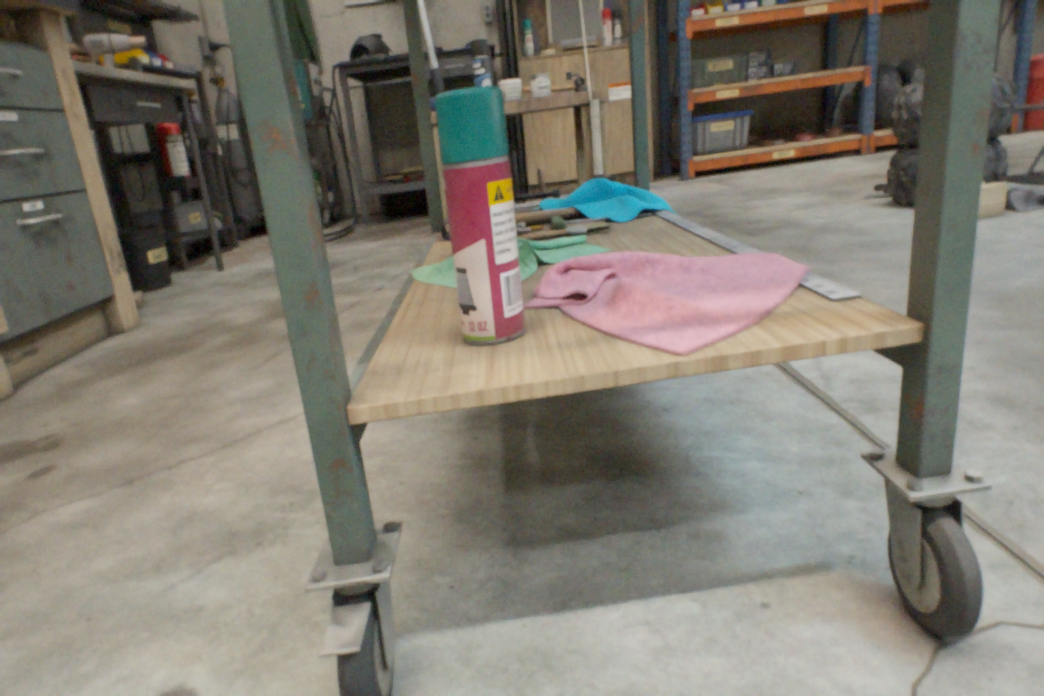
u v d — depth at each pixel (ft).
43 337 5.628
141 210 10.688
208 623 2.182
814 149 13.511
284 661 1.972
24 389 5.107
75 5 6.047
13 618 2.342
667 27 14.165
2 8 5.624
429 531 2.533
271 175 1.394
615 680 1.751
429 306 2.428
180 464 3.411
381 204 14.756
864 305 1.796
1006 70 15.140
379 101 14.465
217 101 13.185
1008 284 4.468
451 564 2.319
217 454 3.474
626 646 1.858
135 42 8.863
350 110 12.151
